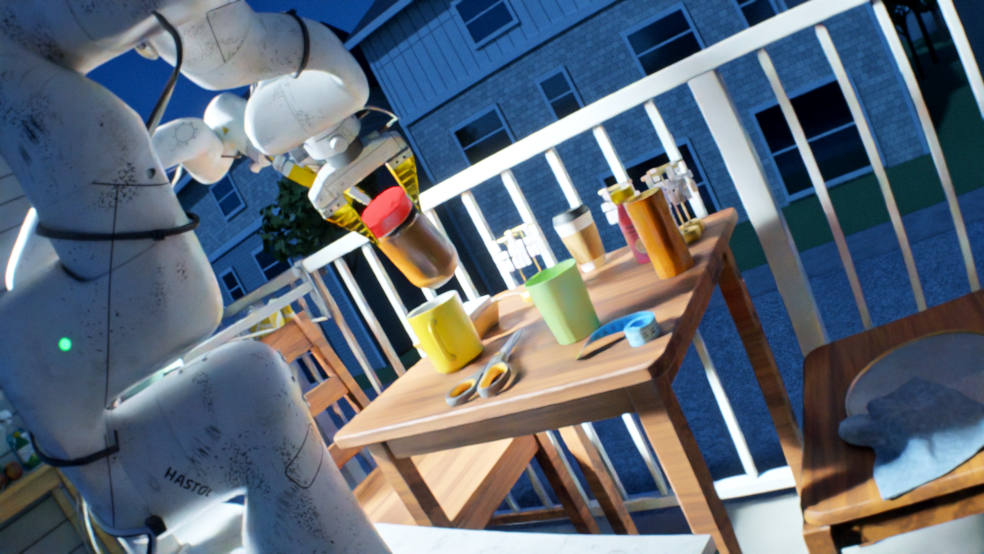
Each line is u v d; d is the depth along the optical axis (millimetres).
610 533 1528
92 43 309
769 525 1244
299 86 634
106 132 297
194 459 366
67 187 289
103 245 309
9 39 282
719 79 994
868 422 672
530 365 766
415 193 907
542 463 1347
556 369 708
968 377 653
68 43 303
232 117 945
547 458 1335
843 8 837
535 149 1187
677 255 803
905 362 774
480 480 1149
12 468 1963
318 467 412
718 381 1221
